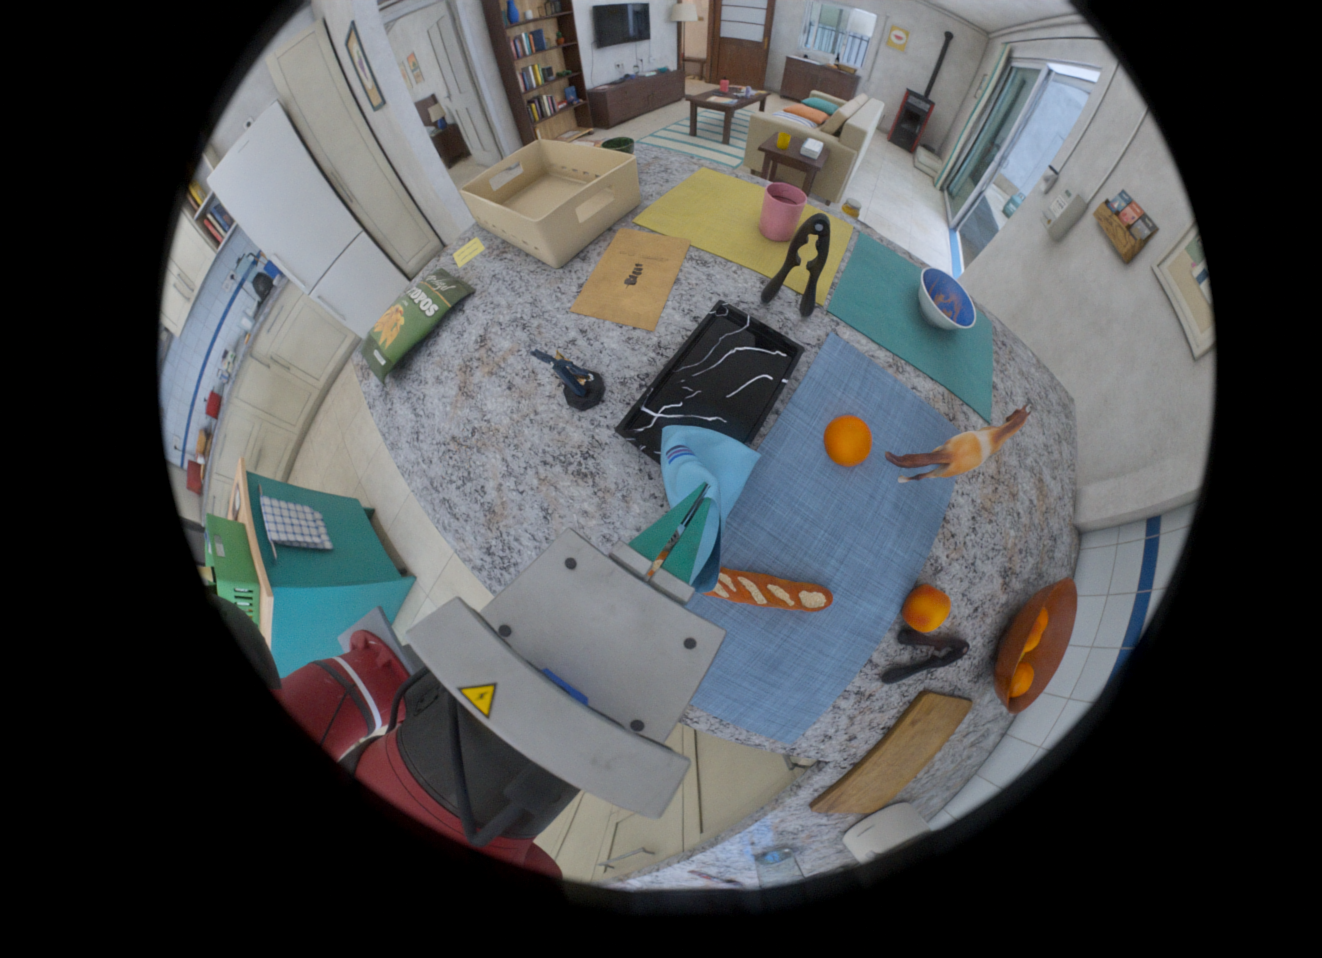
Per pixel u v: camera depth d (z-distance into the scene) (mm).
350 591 471
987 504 318
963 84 1832
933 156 2681
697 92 3593
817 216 308
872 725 170
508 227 484
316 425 1154
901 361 437
